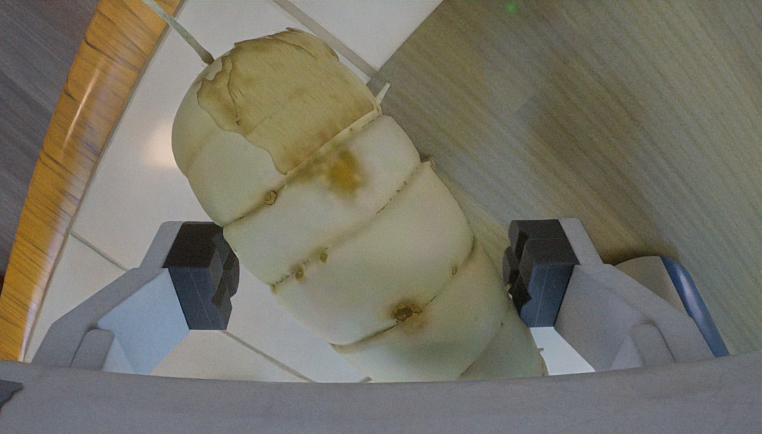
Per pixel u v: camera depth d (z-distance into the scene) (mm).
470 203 240
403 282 82
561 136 214
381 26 195
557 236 98
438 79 205
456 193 237
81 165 250
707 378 58
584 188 228
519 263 103
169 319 93
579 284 90
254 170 79
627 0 176
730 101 193
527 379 61
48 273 306
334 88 83
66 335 73
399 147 86
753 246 237
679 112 200
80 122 234
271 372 338
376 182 81
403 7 190
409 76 206
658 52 186
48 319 339
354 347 89
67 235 285
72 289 313
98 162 250
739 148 206
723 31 176
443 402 57
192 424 54
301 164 79
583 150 217
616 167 220
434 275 83
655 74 192
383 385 61
